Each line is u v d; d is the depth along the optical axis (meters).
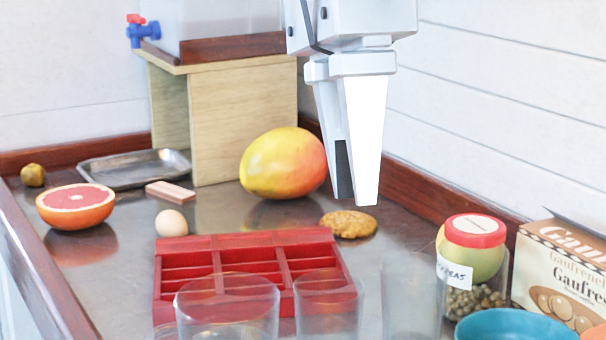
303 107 1.506
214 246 1.047
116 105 1.475
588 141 0.924
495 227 0.896
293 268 1.028
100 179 1.369
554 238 0.895
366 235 1.144
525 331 0.843
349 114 0.380
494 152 1.066
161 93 1.465
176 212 1.132
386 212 1.231
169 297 0.943
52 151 1.414
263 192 1.235
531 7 0.963
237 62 1.302
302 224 1.188
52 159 1.418
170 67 1.264
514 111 1.018
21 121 1.399
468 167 1.115
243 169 1.234
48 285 0.931
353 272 1.042
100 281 1.023
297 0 0.418
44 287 0.928
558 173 0.972
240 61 1.304
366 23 0.356
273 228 1.175
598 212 0.929
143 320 0.931
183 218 1.130
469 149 1.106
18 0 1.339
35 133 1.417
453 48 1.099
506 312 0.845
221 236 1.078
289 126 1.389
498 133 1.050
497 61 1.029
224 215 1.222
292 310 0.934
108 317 0.939
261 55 1.321
